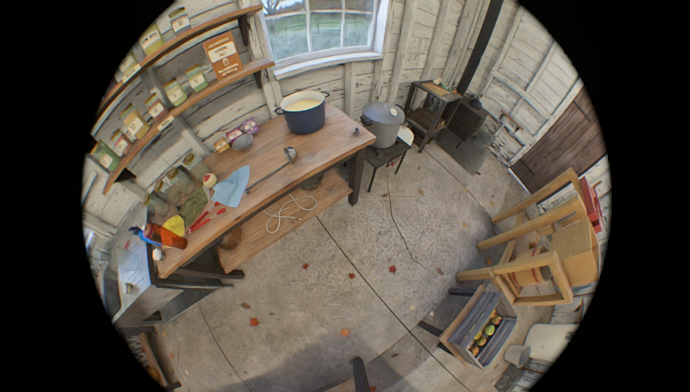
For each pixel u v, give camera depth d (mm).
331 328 1067
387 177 1751
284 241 1407
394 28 834
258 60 540
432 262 1326
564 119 677
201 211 610
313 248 1388
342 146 793
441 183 1743
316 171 748
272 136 837
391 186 1702
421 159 1906
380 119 1031
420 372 820
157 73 266
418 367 851
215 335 897
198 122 657
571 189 918
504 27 627
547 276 492
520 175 1796
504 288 751
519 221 995
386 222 1514
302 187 1275
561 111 653
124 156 273
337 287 1237
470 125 1635
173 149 625
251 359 845
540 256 465
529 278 575
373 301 1182
